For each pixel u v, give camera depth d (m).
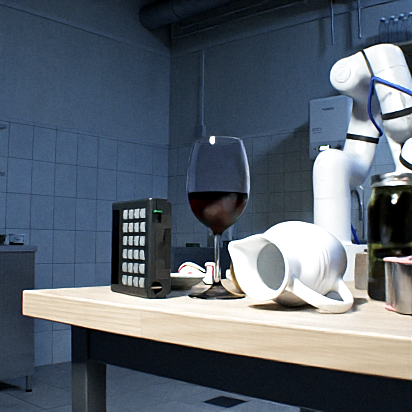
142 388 3.607
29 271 3.423
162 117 5.200
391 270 0.650
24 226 4.103
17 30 4.087
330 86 4.176
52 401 3.223
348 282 1.147
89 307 0.764
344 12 4.114
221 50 4.890
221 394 3.488
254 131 4.614
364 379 0.560
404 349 0.479
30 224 4.142
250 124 4.644
